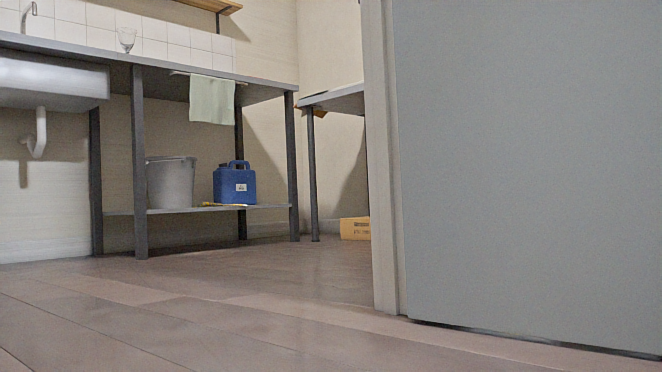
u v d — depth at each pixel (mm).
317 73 3543
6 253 2285
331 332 809
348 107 2852
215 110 2363
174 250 2591
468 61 768
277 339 781
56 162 2471
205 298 1166
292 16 3671
